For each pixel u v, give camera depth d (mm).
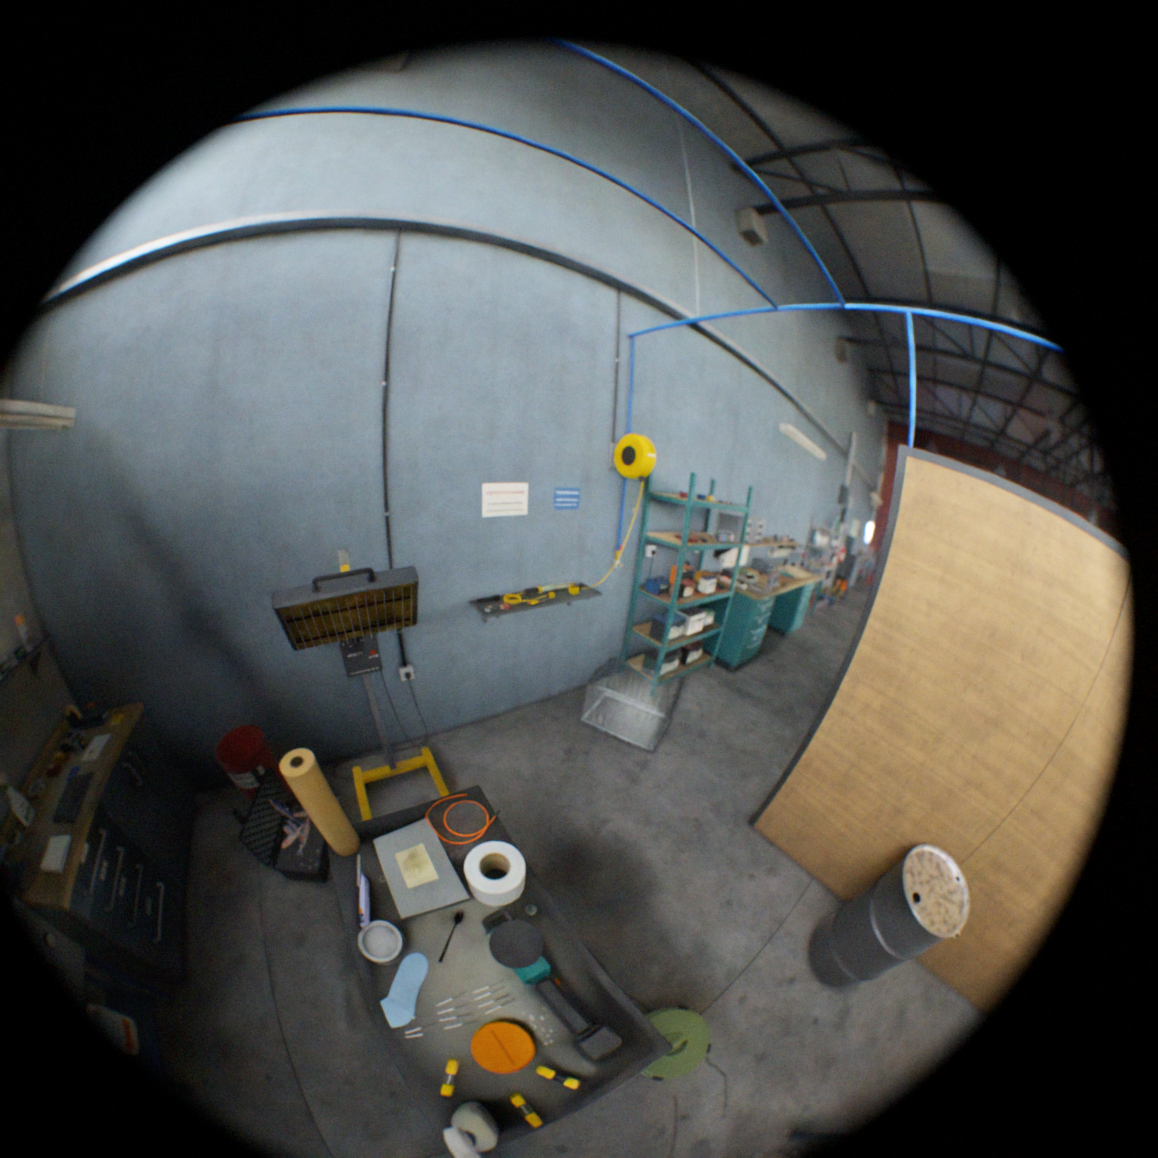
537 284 1405
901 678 913
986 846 410
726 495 3096
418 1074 283
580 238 1308
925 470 661
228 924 868
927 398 4350
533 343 1601
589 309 1623
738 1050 545
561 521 2251
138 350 513
